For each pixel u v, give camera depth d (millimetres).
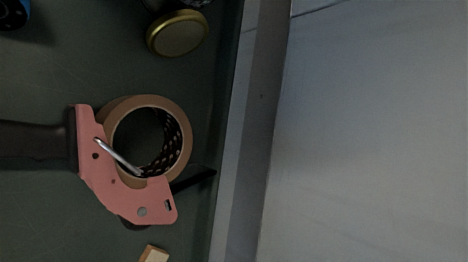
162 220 308
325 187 321
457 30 236
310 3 370
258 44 443
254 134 426
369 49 297
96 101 320
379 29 290
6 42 272
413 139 253
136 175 291
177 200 384
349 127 305
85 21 307
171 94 368
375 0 297
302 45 373
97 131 265
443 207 230
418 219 243
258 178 408
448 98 236
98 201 329
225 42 390
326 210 316
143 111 350
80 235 321
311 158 341
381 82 283
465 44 231
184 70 375
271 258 374
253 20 465
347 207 297
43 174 297
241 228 426
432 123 243
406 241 249
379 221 269
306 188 342
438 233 231
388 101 275
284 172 373
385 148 272
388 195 265
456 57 234
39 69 288
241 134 457
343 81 317
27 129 250
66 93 303
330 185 316
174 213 316
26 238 293
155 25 299
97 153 279
